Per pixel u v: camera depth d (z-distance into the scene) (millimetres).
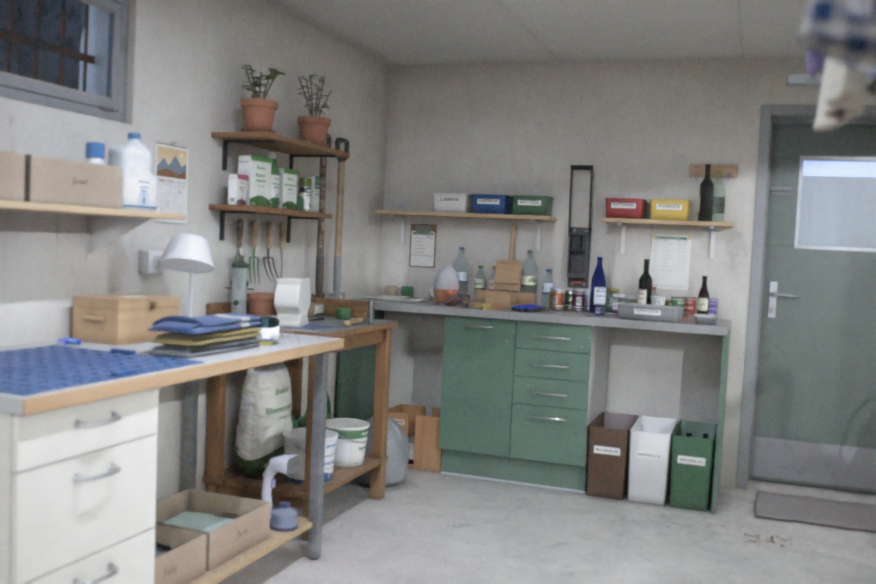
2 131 2693
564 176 5085
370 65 5166
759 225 4731
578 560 3575
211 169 3743
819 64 1913
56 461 2087
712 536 3955
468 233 5291
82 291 3065
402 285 5445
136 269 3328
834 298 4814
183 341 2676
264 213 4009
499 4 3918
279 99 4228
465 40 4642
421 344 5416
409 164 5403
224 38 3768
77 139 2995
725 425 4832
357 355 5155
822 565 3627
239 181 3722
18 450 1959
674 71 4859
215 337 2828
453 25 4335
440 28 4408
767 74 4697
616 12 3952
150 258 3323
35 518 2018
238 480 3782
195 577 2803
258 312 3901
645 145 4926
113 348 2702
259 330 3029
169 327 2671
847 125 4762
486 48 4807
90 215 3046
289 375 4433
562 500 4429
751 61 4722
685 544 3830
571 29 4300
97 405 2193
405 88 5395
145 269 3322
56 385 2090
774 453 4945
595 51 4749
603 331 4824
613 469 4481
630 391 5000
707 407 4861
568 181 5078
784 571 3541
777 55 4613
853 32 909
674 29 4196
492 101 5214
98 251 3128
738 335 4793
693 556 3679
